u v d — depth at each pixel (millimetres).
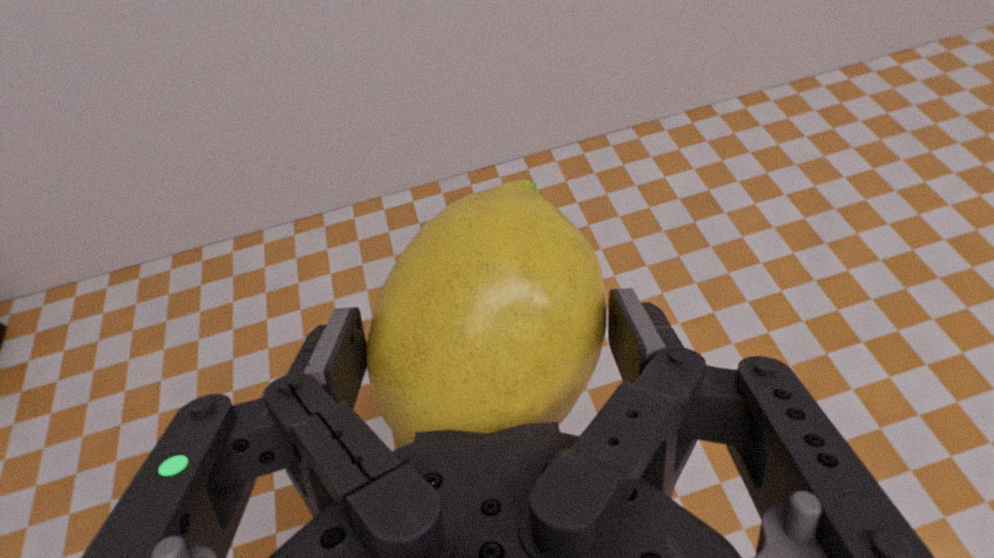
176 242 611
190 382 528
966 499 407
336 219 630
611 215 594
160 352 551
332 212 637
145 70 459
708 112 671
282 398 130
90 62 443
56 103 460
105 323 578
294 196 607
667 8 554
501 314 152
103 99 468
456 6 492
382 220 623
